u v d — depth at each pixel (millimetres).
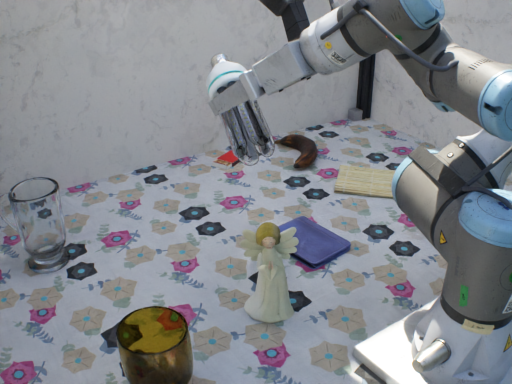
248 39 1087
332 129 1289
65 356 581
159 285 719
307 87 1241
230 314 670
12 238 806
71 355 583
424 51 496
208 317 663
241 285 726
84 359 580
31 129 881
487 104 422
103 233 834
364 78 1311
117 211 900
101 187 980
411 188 597
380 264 779
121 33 913
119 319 650
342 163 1106
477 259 478
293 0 551
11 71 812
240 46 1083
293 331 645
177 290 711
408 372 561
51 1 803
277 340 629
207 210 912
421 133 1244
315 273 756
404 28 479
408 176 610
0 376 533
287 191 984
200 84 1064
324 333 642
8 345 584
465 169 566
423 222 570
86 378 553
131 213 895
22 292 682
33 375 545
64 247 791
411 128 1266
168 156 1089
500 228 453
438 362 516
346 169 1058
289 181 1022
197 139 1116
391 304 695
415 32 482
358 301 700
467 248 485
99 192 962
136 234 835
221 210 914
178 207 919
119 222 867
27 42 808
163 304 682
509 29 954
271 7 554
